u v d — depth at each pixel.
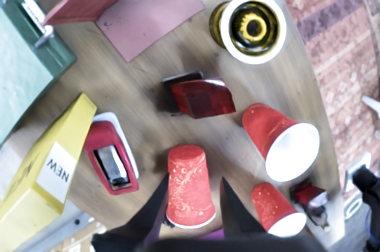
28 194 0.115
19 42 0.151
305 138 0.282
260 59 0.243
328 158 0.448
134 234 0.106
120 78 0.284
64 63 0.211
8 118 0.177
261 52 0.248
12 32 0.144
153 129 0.326
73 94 0.277
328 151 0.438
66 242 1.185
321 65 1.212
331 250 2.787
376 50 1.259
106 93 0.288
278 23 0.231
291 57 0.321
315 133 0.256
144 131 0.325
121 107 0.302
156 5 0.251
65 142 0.182
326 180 0.485
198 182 0.312
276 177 0.272
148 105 0.309
